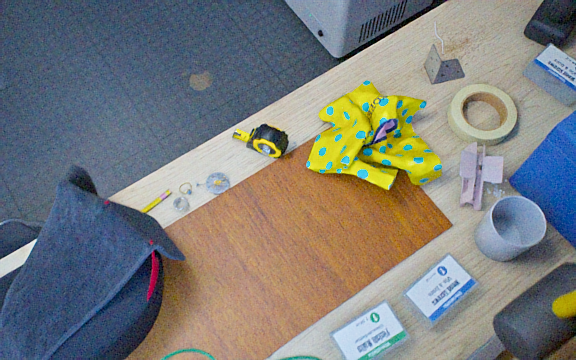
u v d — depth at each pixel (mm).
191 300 771
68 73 2023
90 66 2036
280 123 896
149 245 655
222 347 745
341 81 930
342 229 815
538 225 755
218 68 2033
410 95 917
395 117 817
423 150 829
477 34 969
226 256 798
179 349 744
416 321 762
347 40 1928
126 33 2100
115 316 662
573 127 691
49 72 2025
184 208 824
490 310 768
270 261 794
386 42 963
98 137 1911
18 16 2133
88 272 674
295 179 849
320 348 747
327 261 794
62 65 2038
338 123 872
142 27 2112
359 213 825
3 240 1546
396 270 792
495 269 793
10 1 2164
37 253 696
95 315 658
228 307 767
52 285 669
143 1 2165
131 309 669
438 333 755
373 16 1906
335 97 916
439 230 814
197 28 2110
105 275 668
